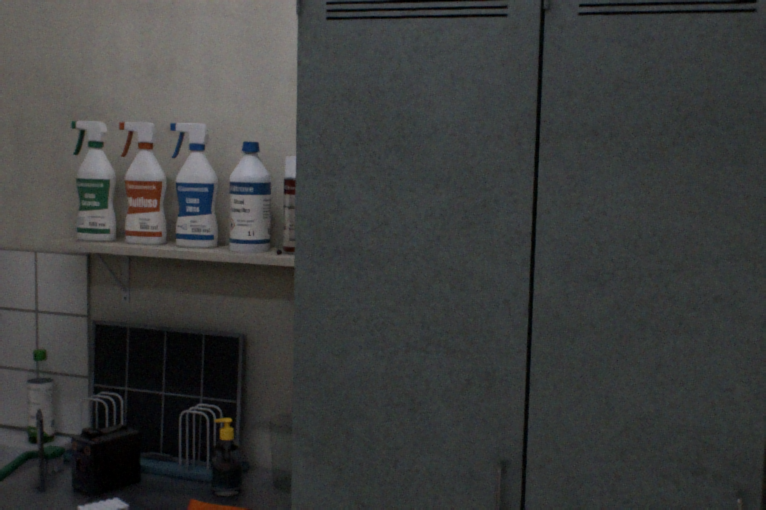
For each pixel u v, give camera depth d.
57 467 2.265
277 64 2.217
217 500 2.108
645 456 1.533
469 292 1.600
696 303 1.486
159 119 2.329
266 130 2.242
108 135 2.379
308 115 1.661
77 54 2.385
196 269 2.336
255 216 2.141
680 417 1.510
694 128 1.463
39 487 2.161
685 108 1.464
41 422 2.116
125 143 2.366
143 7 2.314
